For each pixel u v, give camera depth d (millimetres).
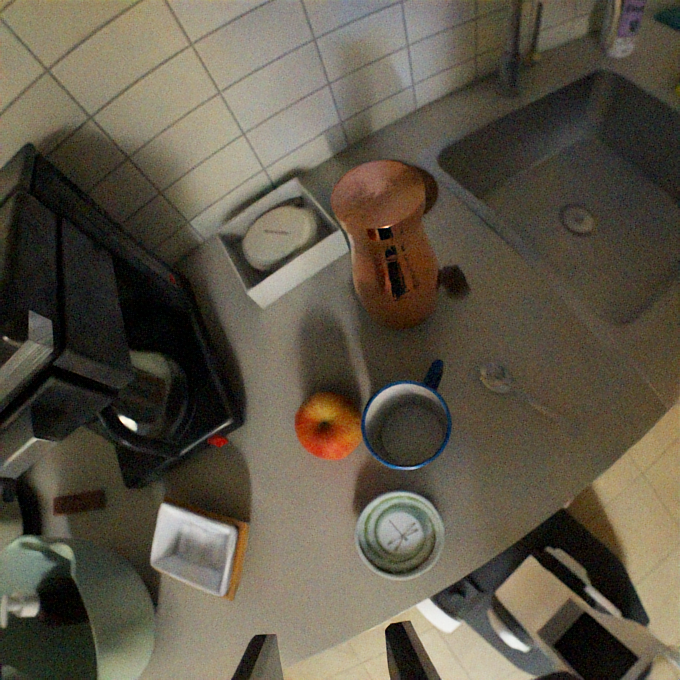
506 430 381
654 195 594
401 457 394
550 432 367
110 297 299
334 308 484
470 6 440
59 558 395
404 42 458
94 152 369
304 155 555
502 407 390
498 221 467
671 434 1042
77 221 302
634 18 448
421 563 342
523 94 545
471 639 998
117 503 466
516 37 448
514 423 381
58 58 263
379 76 493
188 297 508
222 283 547
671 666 768
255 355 489
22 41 229
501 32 505
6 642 293
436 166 525
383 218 281
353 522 388
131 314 428
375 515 375
